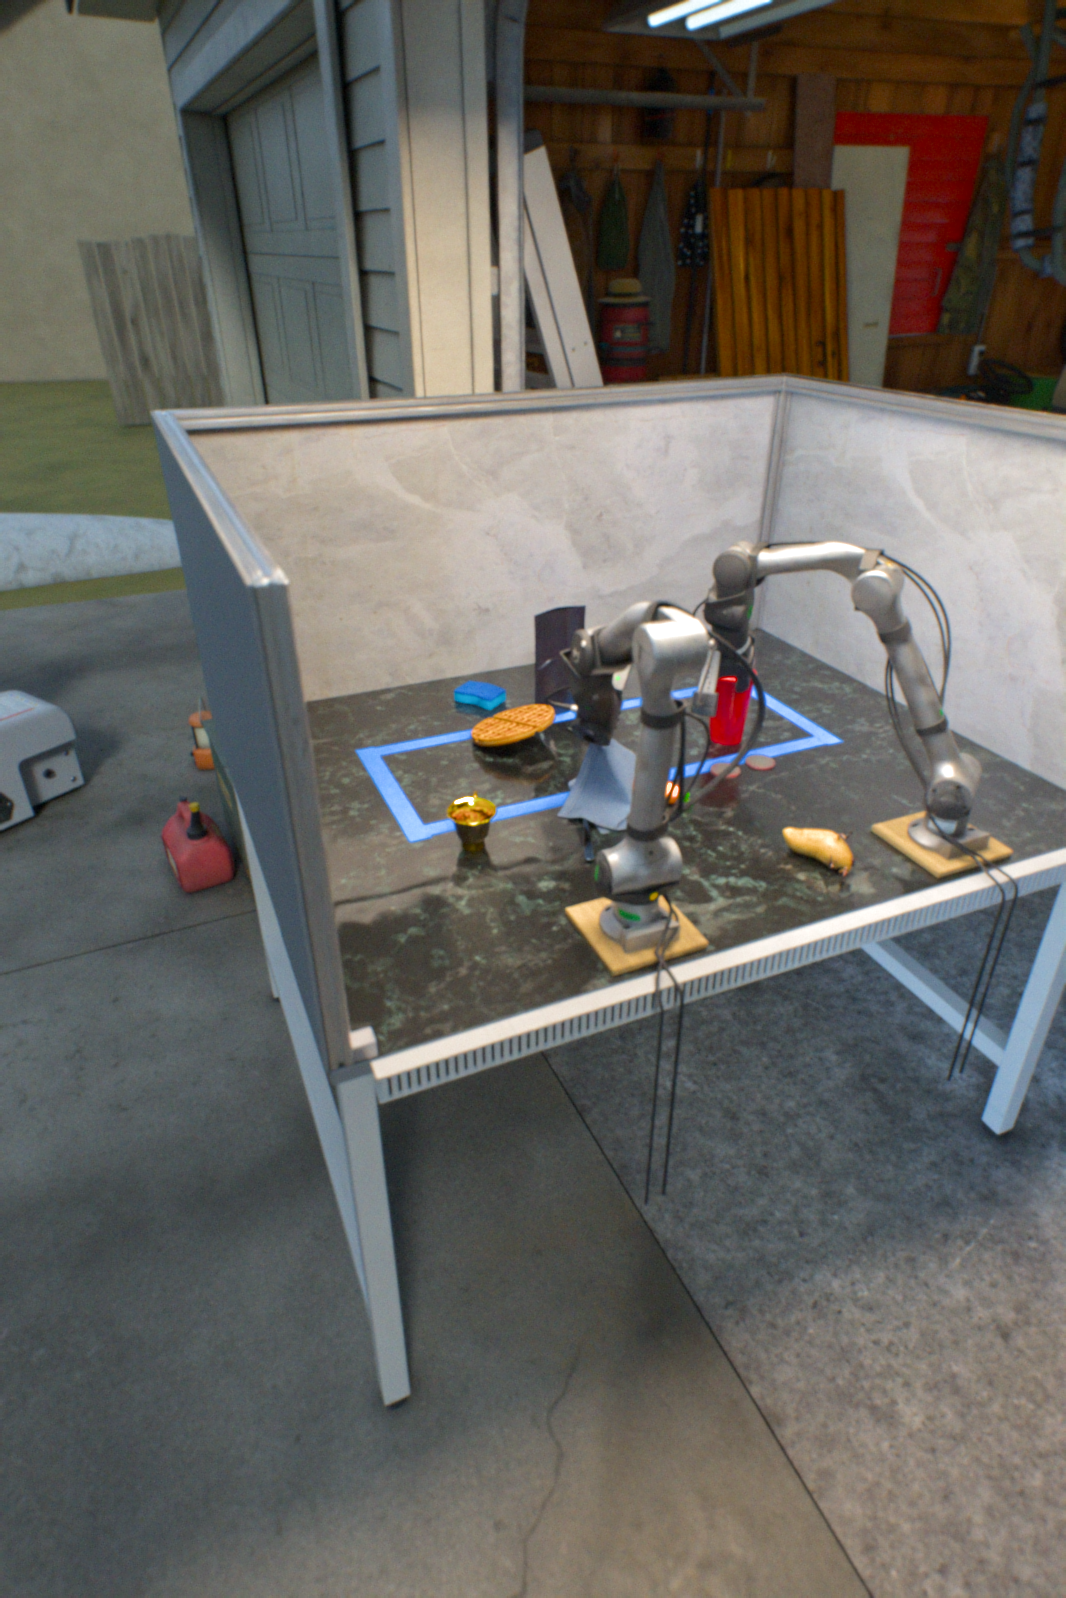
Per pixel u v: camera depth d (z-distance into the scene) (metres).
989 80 5.691
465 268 1.903
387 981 1.286
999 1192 1.908
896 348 6.298
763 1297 1.717
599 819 1.629
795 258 5.436
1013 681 1.793
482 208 1.857
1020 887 1.522
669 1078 2.161
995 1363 1.624
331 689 2.100
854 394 1.988
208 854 2.756
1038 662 1.735
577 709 1.500
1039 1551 1.402
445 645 2.163
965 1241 1.815
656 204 5.138
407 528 2.000
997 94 5.774
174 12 3.762
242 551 0.926
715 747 1.890
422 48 1.711
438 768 1.816
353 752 1.876
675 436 2.155
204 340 9.823
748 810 1.676
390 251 2.043
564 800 1.708
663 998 1.291
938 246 6.082
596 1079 2.158
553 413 2.013
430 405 1.880
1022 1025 1.879
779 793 1.728
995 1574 1.378
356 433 1.870
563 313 2.154
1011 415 1.655
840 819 1.649
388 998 1.257
